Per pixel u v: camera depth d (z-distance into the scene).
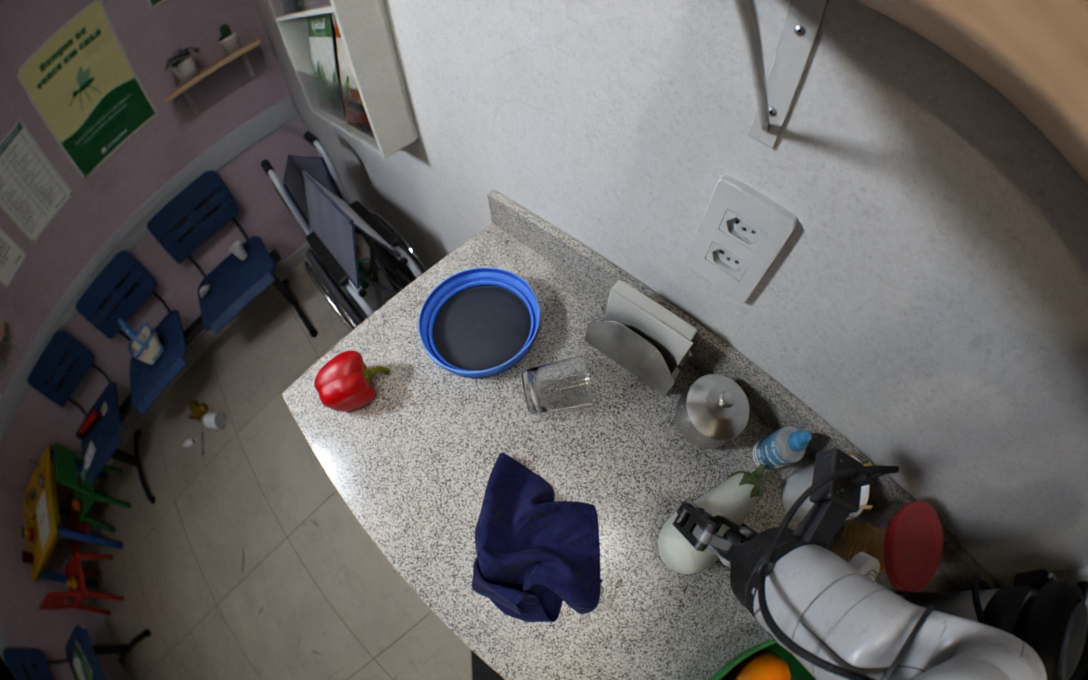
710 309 0.427
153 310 1.164
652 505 0.403
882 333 0.255
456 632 0.323
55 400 0.675
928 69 0.108
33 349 0.548
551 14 0.285
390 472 0.427
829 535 0.193
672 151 0.318
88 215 0.677
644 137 0.329
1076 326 0.076
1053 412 0.107
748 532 0.257
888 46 0.120
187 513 1.062
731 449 0.434
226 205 1.221
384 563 1.071
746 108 0.234
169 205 0.986
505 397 0.482
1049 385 0.109
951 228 0.155
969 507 0.223
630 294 0.426
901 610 0.093
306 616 0.921
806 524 0.206
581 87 0.335
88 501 0.745
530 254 0.614
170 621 0.741
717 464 0.425
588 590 0.333
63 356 0.730
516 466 0.420
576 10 0.265
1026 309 0.119
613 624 0.328
